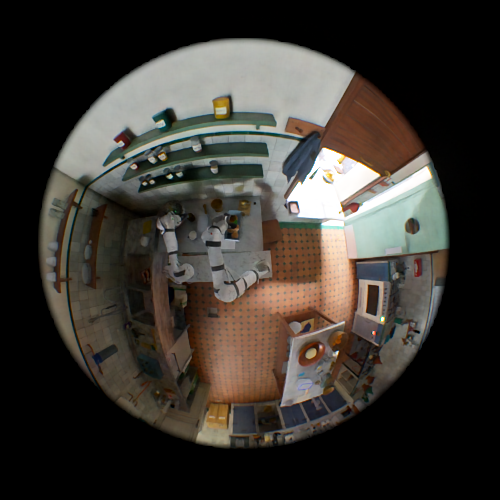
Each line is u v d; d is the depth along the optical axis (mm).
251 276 658
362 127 229
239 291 555
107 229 768
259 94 242
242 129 435
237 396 1312
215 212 1121
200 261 1137
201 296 1804
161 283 1133
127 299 915
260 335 1690
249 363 1557
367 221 1410
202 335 1662
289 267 1923
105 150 276
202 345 1617
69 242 314
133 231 1077
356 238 1715
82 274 414
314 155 475
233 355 1593
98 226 545
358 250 1661
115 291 808
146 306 1167
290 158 566
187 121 314
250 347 1637
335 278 1890
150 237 1069
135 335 794
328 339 916
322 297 1823
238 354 1601
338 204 1133
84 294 406
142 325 873
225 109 269
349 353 1497
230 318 1746
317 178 1251
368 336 1120
